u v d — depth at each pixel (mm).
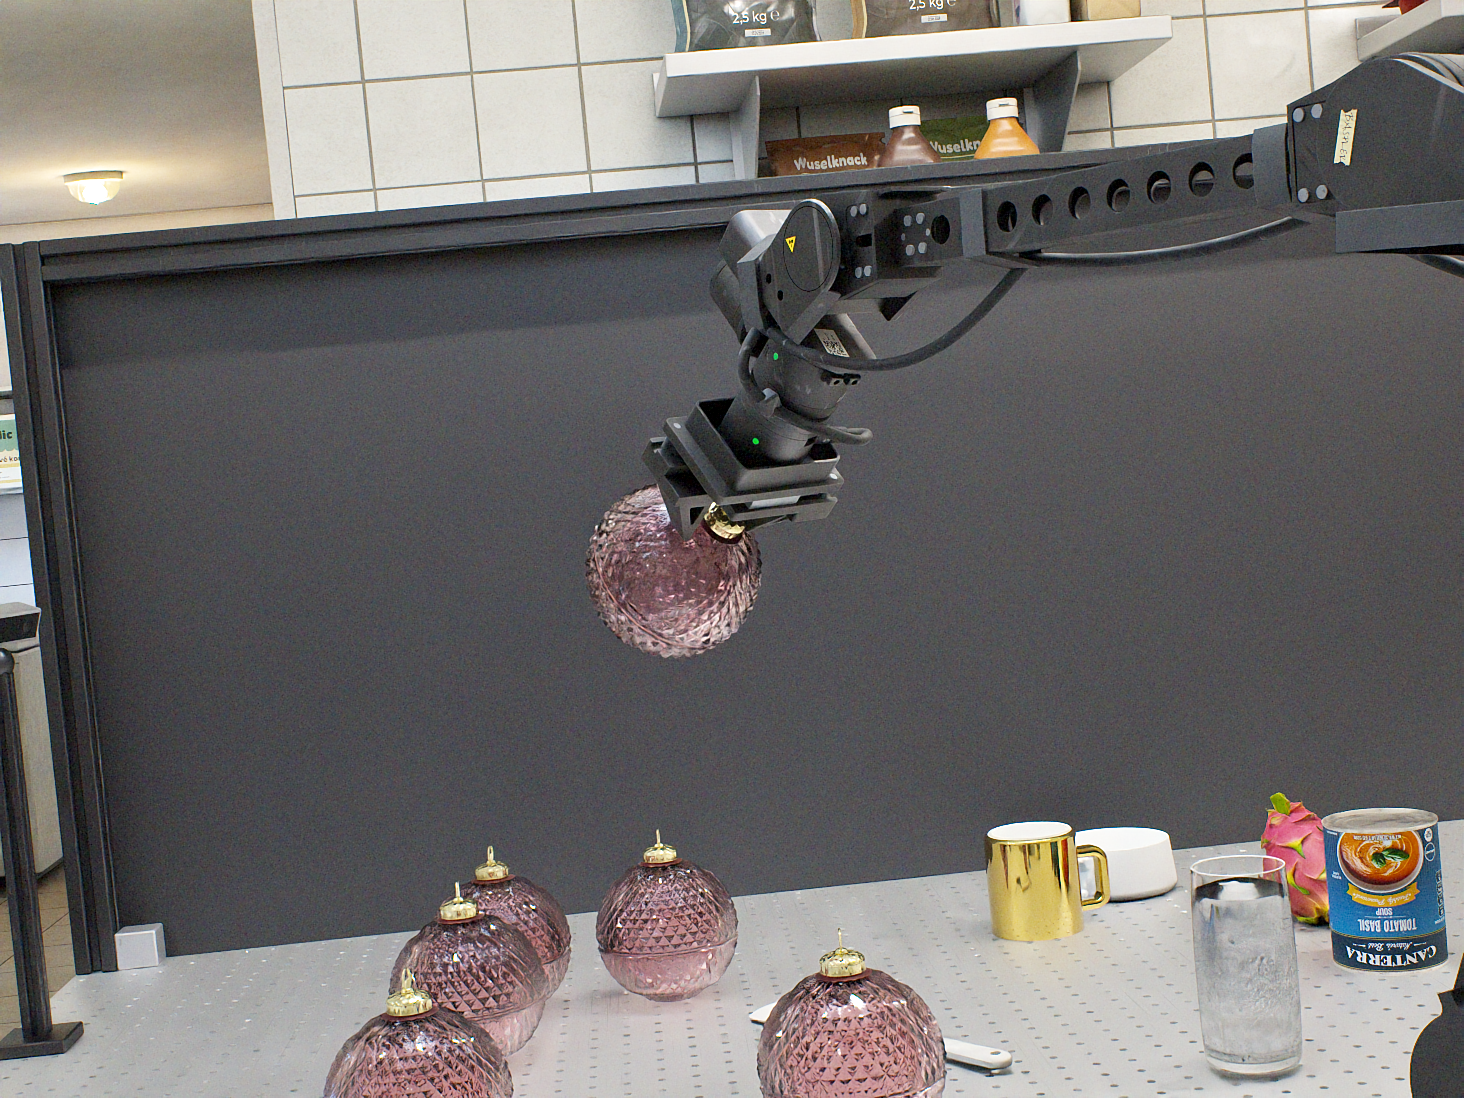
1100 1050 1423
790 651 2037
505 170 2808
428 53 2793
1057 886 1747
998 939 1769
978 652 2048
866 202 1113
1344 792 2076
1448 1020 830
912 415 2036
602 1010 1656
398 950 1945
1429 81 792
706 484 1229
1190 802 2067
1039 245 1042
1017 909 1751
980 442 2041
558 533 2019
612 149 2819
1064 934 1750
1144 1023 1477
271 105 2777
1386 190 814
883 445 2035
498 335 2009
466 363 2008
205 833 2009
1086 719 2057
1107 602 2054
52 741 1958
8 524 8607
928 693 2047
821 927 1875
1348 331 2059
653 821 2035
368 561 2009
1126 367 2047
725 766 2037
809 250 1142
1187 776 2066
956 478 2041
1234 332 2052
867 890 2015
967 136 2750
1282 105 2899
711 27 2660
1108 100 2879
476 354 2008
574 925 1982
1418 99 797
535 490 2016
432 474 2010
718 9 2659
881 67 2608
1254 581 2063
